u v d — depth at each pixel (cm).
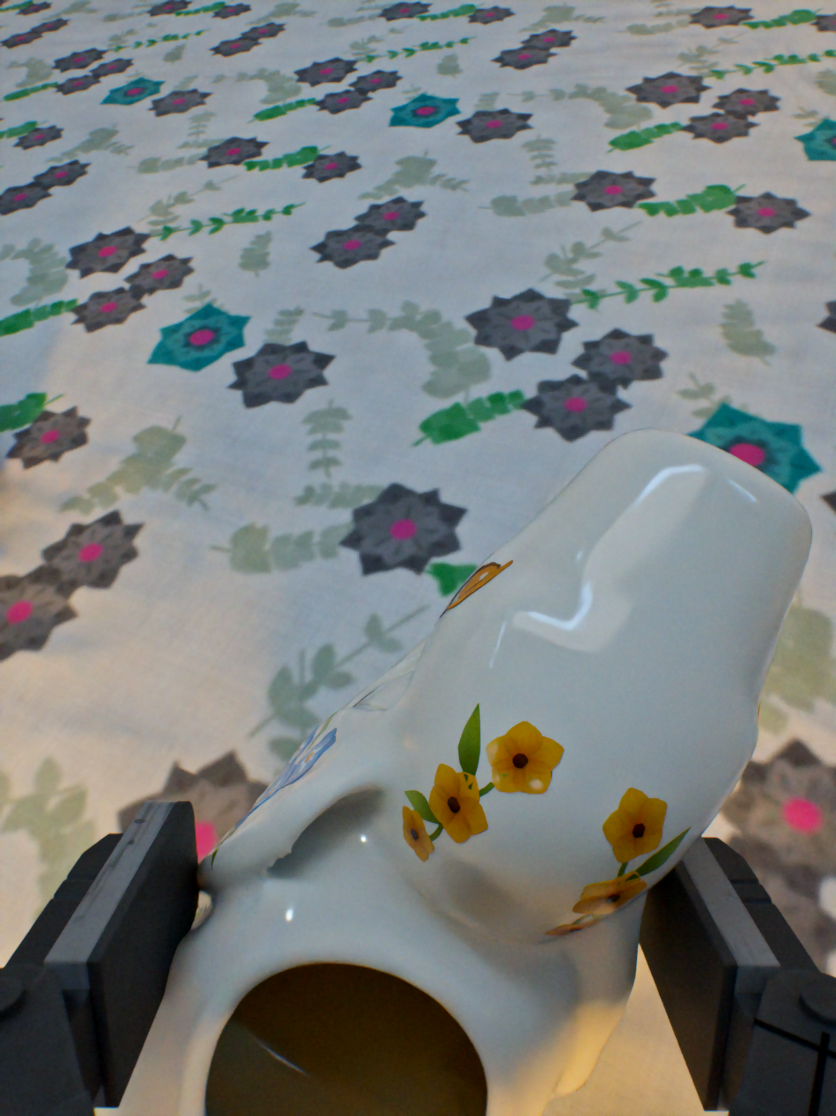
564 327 33.5
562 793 7.7
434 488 28.5
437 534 27.1
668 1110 16.3
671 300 33.8
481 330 34.1
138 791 22.4
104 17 71.8
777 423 28.3
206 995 10.4
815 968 9.2
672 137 43.0
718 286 34.0
